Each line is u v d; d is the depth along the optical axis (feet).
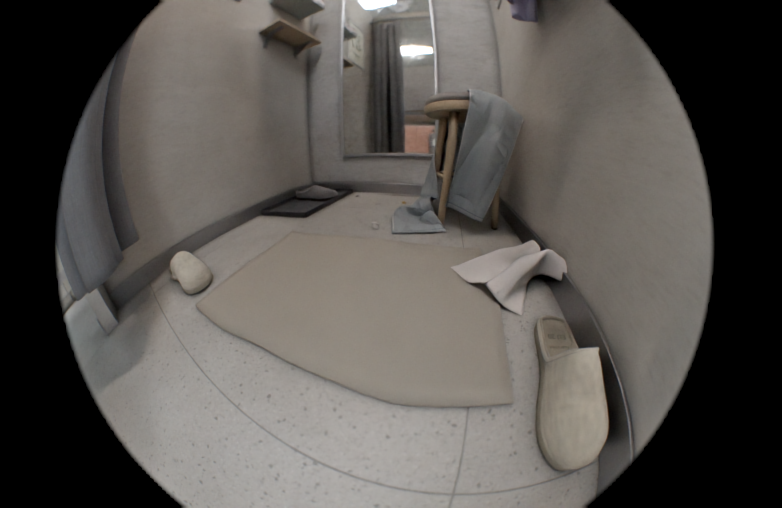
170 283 1.108
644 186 0.265
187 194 1.507
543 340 0.680
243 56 1.464
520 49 1.115
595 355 0.363
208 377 0.544
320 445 0.419
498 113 1.353
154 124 0.769
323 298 1.112
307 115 3.345
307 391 0.619
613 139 0.410
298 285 1.218
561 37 0.415
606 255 0.561
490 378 0.617
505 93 2.023
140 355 0.402
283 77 2.388
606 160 0.510
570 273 0.890
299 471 0.305
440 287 1.188
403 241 1.826
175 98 0.882
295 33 1.788
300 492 0.226
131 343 0.415
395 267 1.401
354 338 0.858
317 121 3.371
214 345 0.719
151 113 0.663
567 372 0.405
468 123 1.411
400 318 0.975
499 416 0.473
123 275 0.693
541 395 0.466
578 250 0.828
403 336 0.867
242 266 1.444
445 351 0.774
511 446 0.342
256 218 2.637
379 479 0.315
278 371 0.682
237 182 2.247
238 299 1.039
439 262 1.440
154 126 0.781
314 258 1.525
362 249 1.641
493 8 1.206
